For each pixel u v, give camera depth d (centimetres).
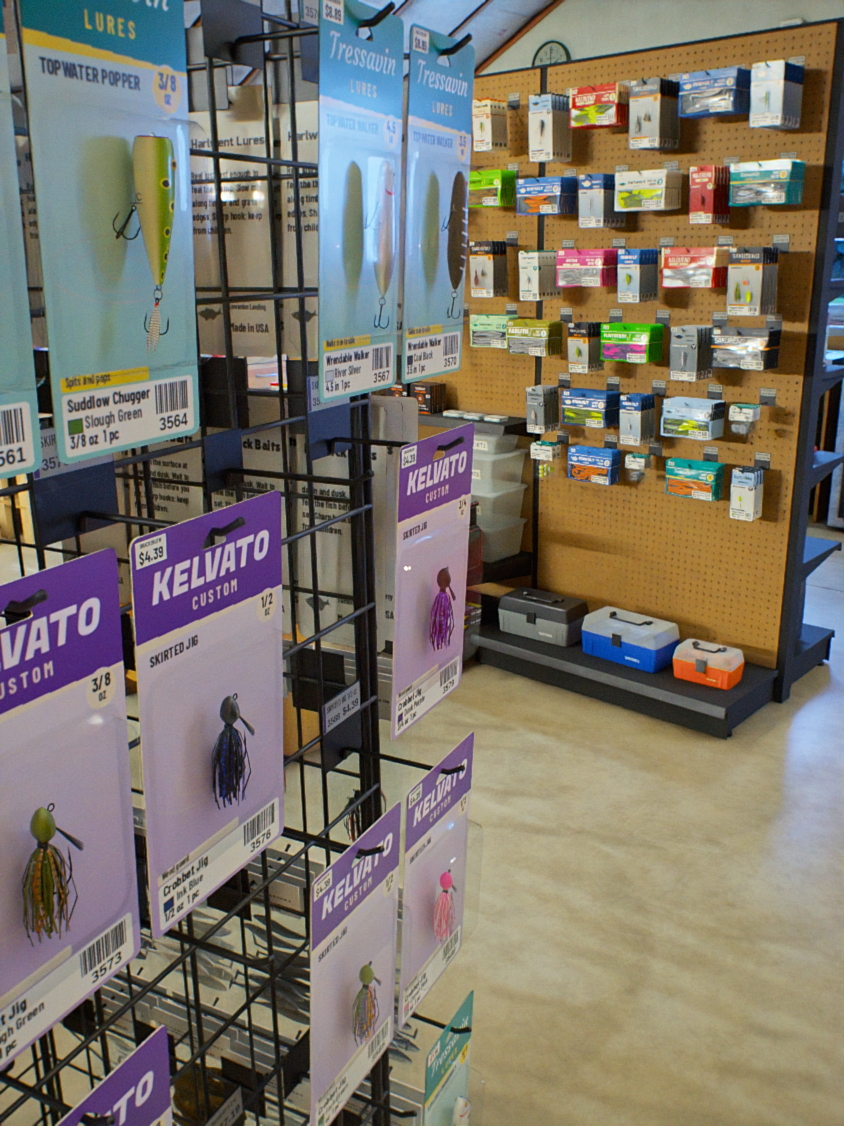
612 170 336.1
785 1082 185.5
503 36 672.4
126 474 85.7
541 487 385.2
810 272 301.2
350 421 73.4
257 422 82.0
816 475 333.3
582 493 373.3
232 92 75.2
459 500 68.7
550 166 351.2
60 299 37.1
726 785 288.7
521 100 352.9
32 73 34.4
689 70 311.5
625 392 351.8
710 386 330.2
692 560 349.3
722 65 304.5
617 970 215.1
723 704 312.1
